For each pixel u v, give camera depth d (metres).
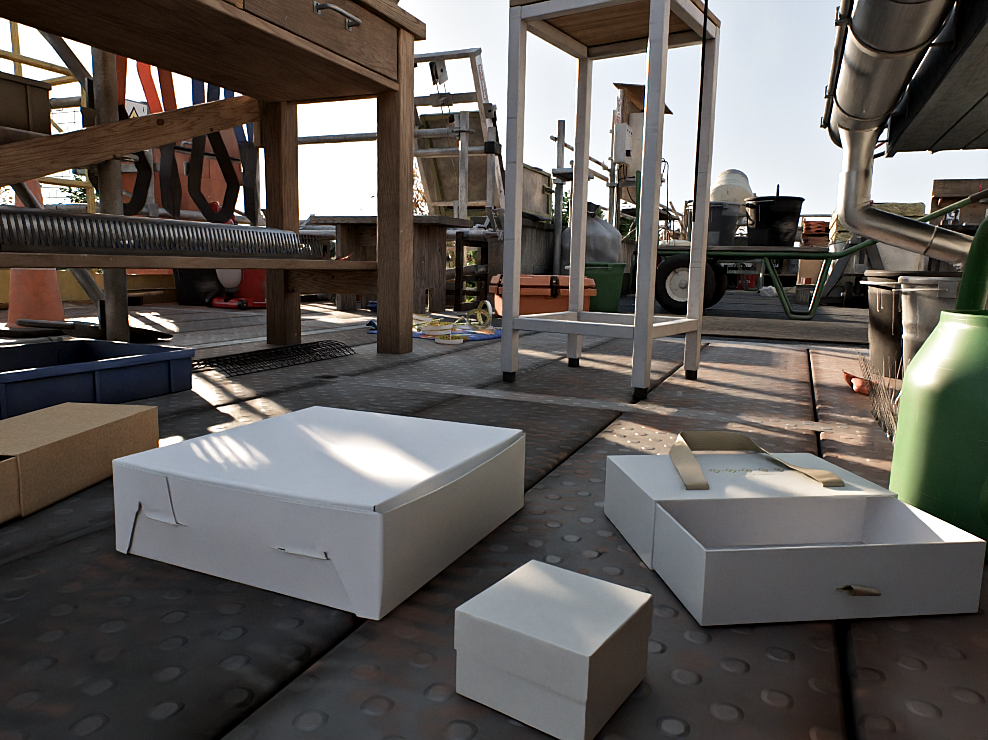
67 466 0.693
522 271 4.024
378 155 1.797
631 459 0.667
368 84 1.691
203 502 0.515
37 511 0.655
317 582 0.488
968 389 0.590
